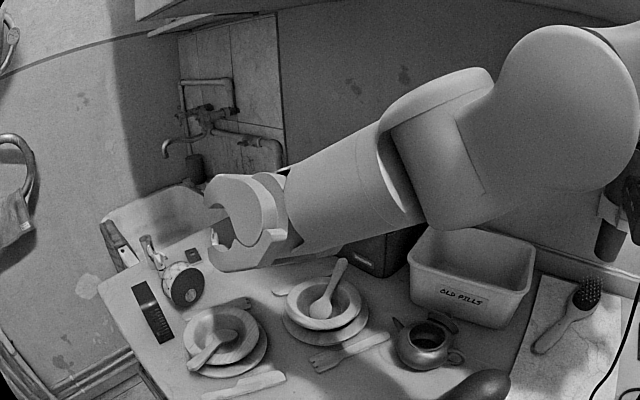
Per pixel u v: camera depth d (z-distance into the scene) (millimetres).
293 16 744
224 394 368
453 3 504
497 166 132
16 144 655
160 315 433
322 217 207
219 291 572
